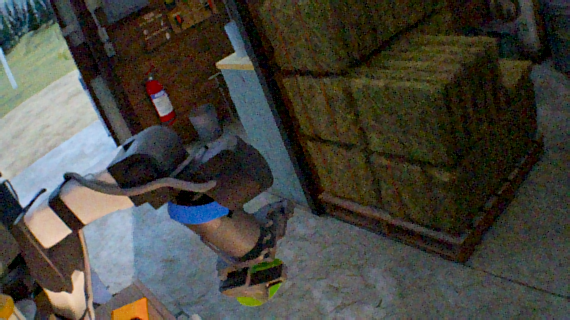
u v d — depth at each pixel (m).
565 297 1.513
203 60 4.215
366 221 2.410
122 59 3.733
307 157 2.501
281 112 2.345
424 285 1.913
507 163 2.071
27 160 6.035
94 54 3.596
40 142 6.622
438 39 2.021
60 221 0.544
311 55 1.997
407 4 2.131
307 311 2.023
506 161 2.066
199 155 0.527
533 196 2.105
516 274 1.750
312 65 2.042
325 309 1.998
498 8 3.261
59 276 0.567
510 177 2.110
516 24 3.205
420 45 2.042
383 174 2.059
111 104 3.907
